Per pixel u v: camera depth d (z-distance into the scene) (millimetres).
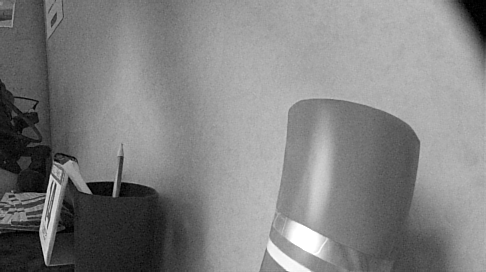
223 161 149
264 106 99
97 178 396
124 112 268
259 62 87
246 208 138
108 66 269
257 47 82
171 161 211
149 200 188
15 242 385
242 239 147
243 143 126
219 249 173
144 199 185
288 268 51
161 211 245
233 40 96
